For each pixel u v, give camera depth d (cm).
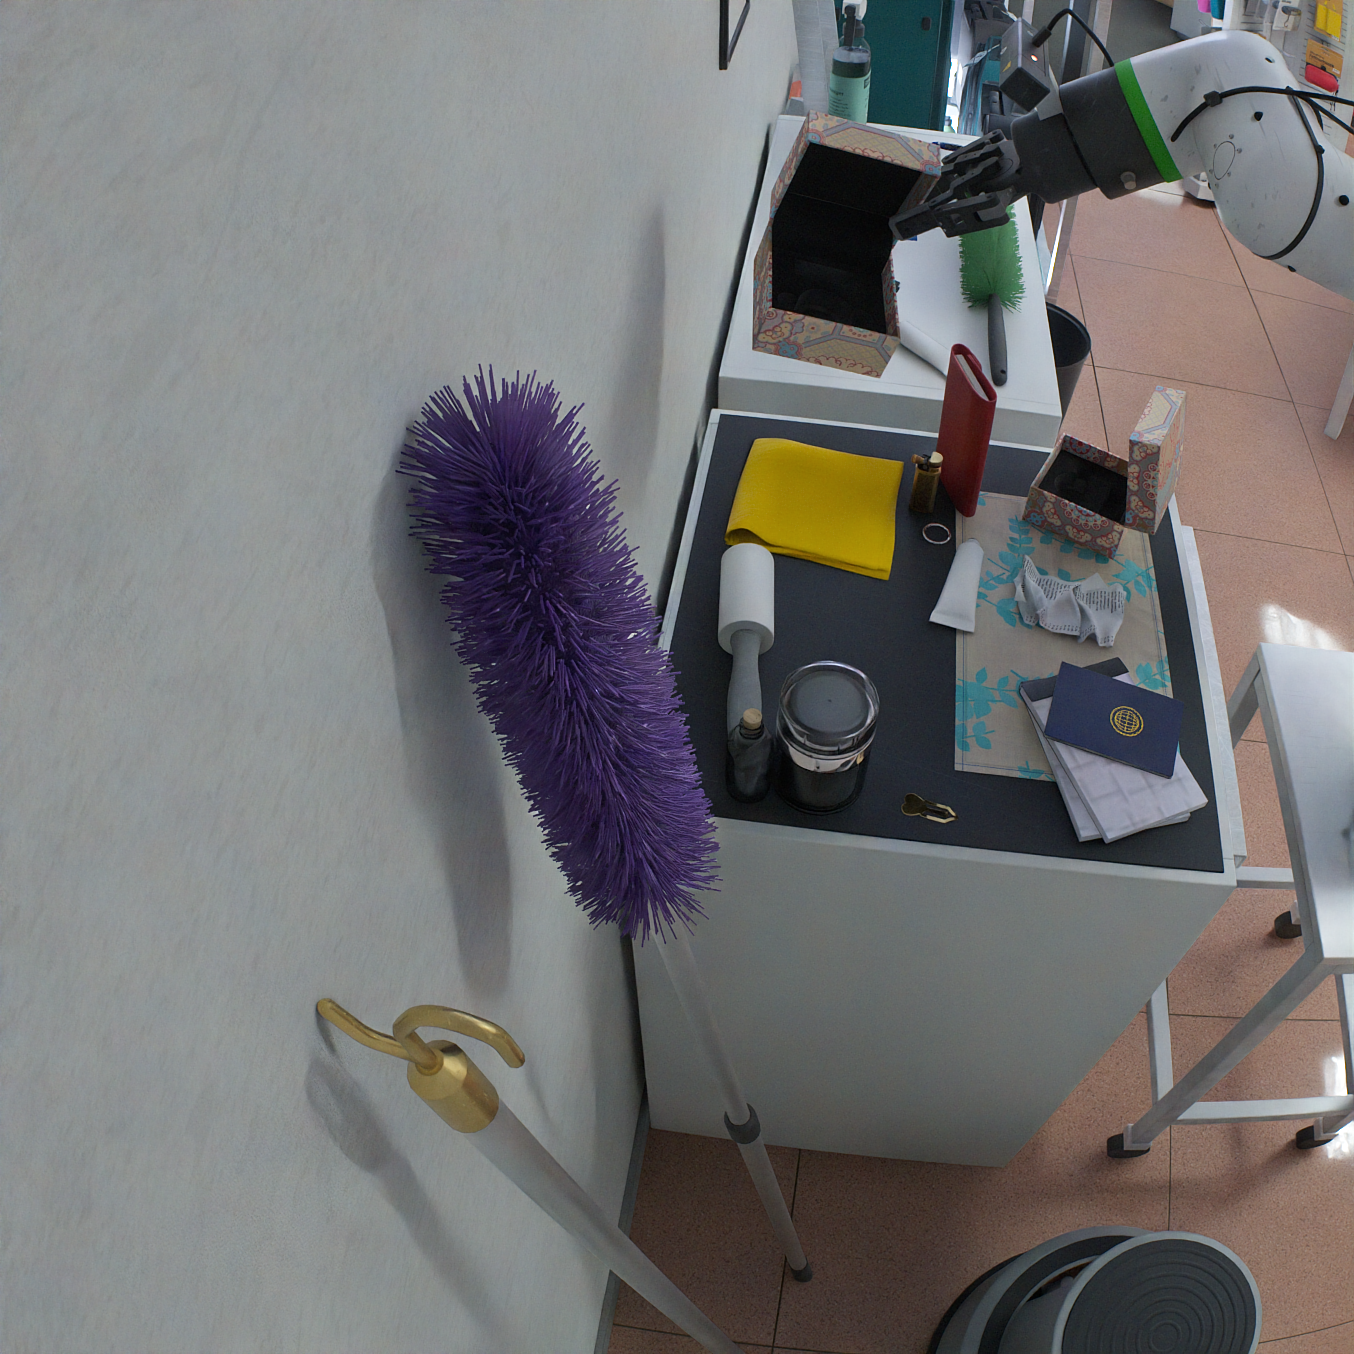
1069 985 111.0
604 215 70.0
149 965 27.1
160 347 24.5
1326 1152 158.0
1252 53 67.0
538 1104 83.0
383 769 43.8
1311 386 288.6
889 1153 161.9
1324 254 64.4
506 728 52.1
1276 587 238.6
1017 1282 130.7
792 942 111.6
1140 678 107.0
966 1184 160.8
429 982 52.6
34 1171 21.2
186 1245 28.8
